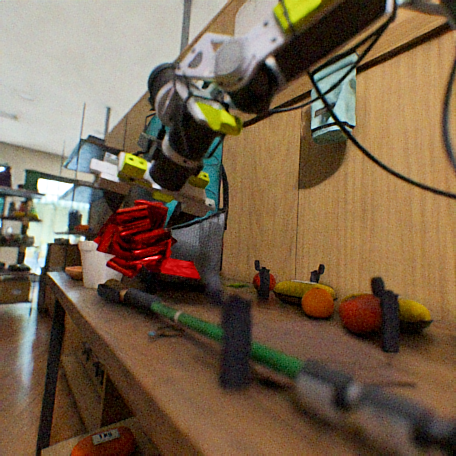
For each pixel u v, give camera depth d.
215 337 0.258
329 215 0.725
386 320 0.315
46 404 0.791
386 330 0.314
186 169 0.359
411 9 0.262
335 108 0.620
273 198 0.893
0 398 1.355
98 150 2.263
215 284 0.207
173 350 0.278
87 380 1.492
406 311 0.404
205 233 0.626
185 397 0.193
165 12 1.838
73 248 3.073
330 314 0.456
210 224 0.634
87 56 2.329
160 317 0.402
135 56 2.289
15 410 1.270
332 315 0.493
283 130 0.891
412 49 0.609
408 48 0.615
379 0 0.252
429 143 0.563
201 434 0.155
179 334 0.321
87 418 1.174
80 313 0.407
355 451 0.150
